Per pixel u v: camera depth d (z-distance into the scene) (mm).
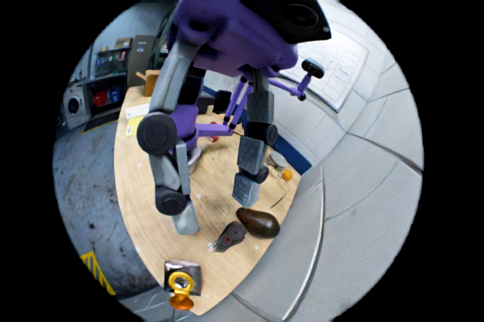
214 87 746
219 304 72
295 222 241
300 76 356
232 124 303
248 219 204
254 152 57
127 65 905
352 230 67
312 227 162
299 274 78
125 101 336
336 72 228
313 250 105
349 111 267
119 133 216
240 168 72
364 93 172
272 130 54
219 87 715
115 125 1006
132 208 134
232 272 133
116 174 149
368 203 66
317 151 439
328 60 223
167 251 119
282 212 297
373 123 122
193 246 150
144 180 190
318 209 196
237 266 147
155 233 131
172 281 60
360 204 83
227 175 319
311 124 421
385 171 52
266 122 53
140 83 1407
